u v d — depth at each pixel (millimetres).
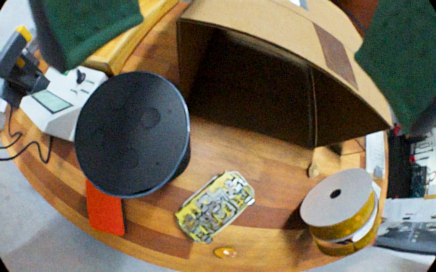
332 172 271
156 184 78
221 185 197
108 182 72
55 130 132
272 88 282
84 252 138
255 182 237
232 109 255
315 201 209
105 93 84
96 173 72
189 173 223
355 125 176
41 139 171
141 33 243
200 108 246
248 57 291
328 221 144
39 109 114
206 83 259
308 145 268
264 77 285
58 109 140
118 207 176
